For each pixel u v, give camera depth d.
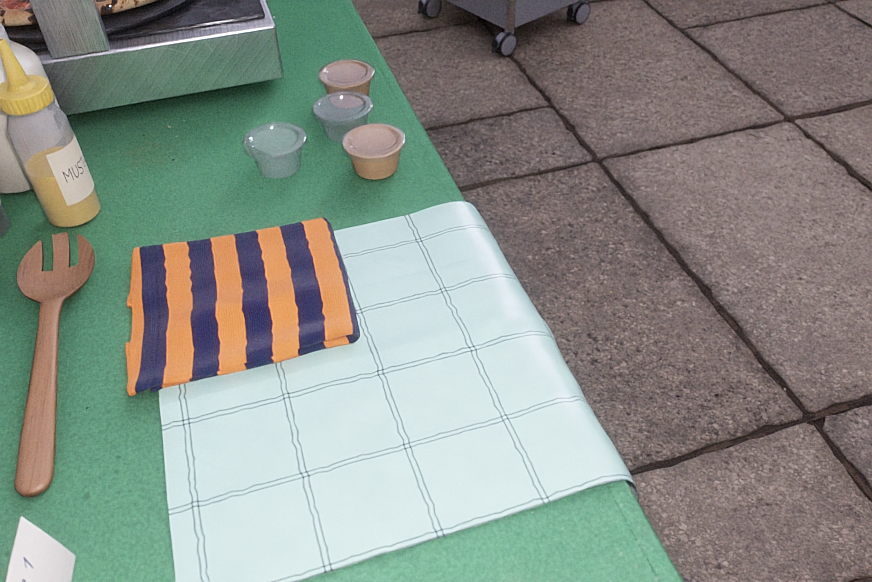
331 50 1.011
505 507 0.528
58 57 0.839
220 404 0.594
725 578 1.261
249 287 0.674
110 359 0.635
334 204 0.777
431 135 2.213
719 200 1.970
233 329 0.634
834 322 1.660
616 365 1.588
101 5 0.870
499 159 2.120
